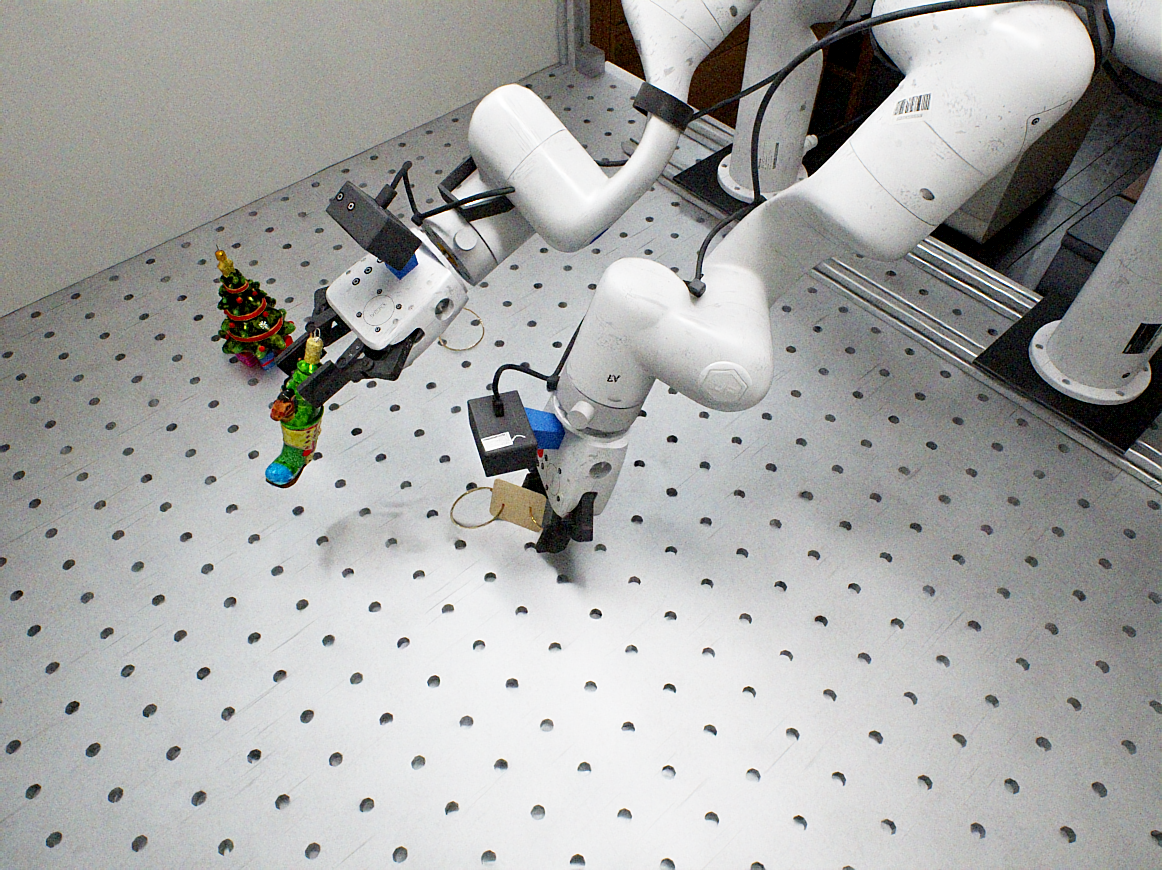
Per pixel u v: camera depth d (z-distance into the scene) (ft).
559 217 2.095
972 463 2.834
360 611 2.523
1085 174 8.682
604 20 6.183
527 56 4.404
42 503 2.789
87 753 2.278
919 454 2.861
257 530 2.710
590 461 2.235
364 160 4.020
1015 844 2.092
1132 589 2.529
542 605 2.526
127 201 3.425
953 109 1.519
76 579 2.606
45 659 2.441
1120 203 7.288
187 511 2.760
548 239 2.167
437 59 4.032
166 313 3.364
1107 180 8.610
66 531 2.718
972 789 2.176
